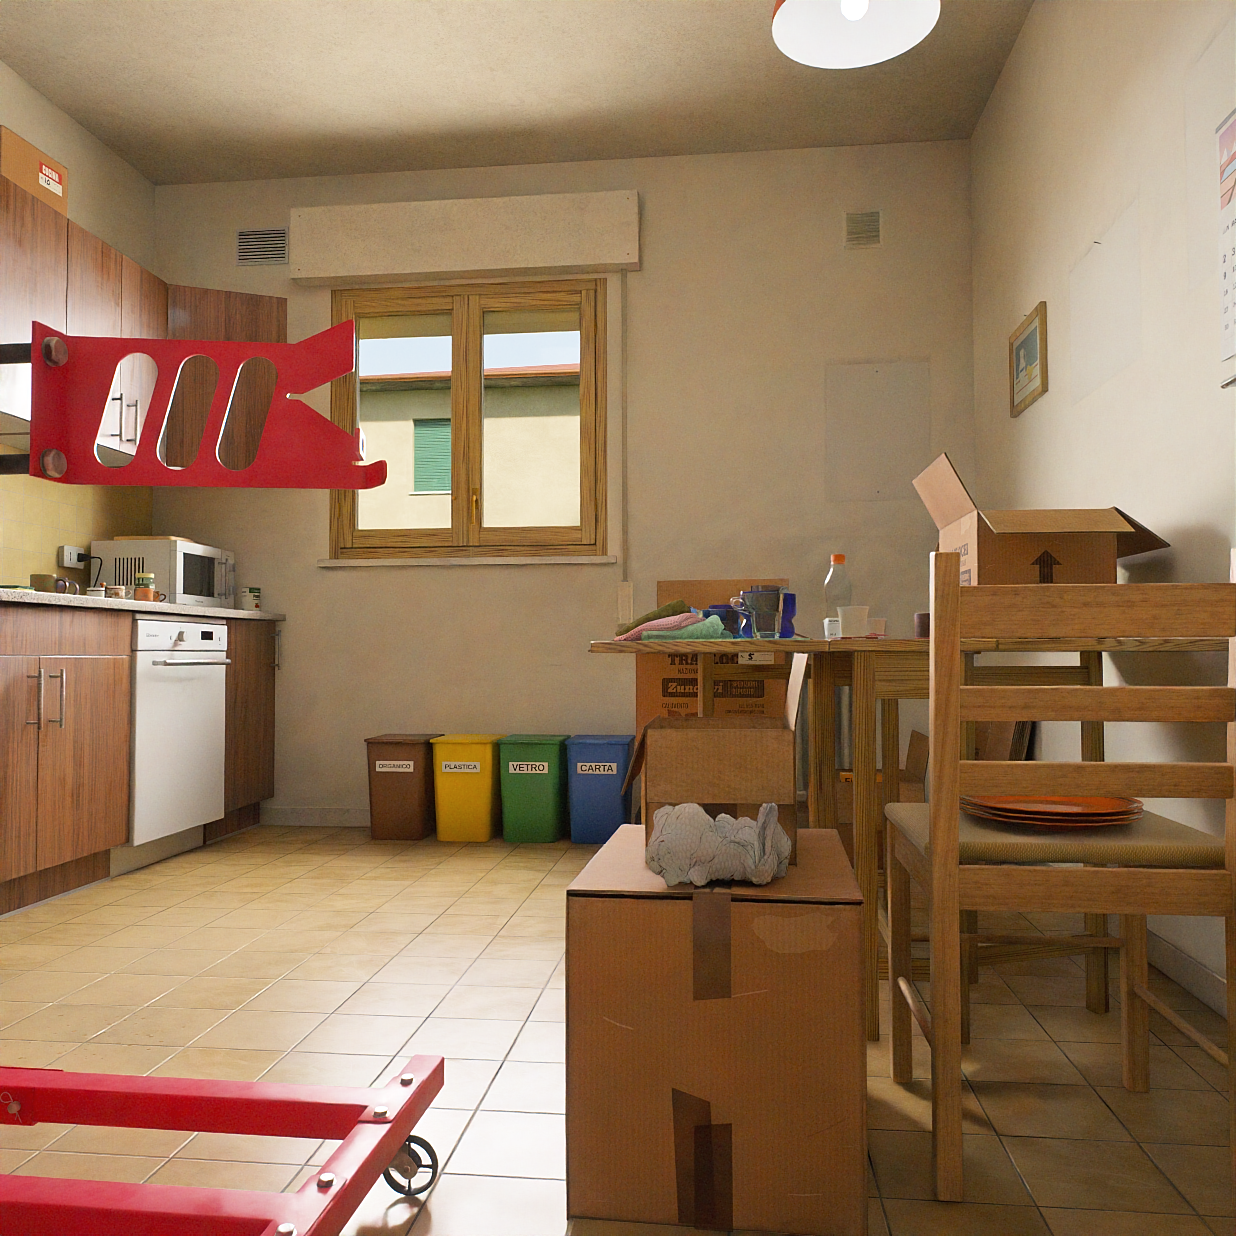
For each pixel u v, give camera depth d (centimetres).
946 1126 136.2
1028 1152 149.3
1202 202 212.6
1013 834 146.3
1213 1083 173.0
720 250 425.8
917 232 416.9
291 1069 179.9
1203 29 211.6
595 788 392.7
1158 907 134.8
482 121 401.2
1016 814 145.6
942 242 415.6
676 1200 129.8
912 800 341.0
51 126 385.7
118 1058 185.1
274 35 345.2
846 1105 127.2
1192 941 219.5
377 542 437.7
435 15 334.6
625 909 132.1
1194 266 216.4
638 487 426.3
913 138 415.4
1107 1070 178.5
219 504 446.9
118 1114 139.7
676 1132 130.0
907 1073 173.5
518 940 260.8
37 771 288.7
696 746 148.3
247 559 444.6
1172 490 227.9
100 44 350.0
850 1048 127.4
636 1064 131.2
